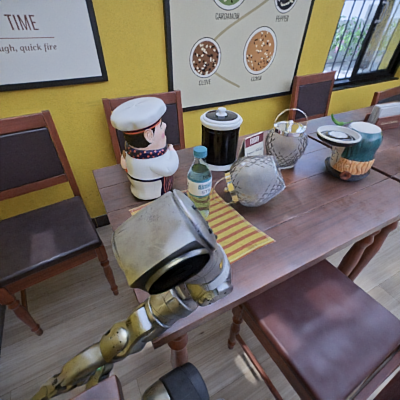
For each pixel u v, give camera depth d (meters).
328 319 0.785
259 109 1.803
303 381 0.664
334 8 1.610
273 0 1.374
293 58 1.658
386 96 1.847
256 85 1.645
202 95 1.506
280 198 0.792
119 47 1.182
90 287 1.373
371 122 1.212
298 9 1.474
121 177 0.882
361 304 0.825
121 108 0.654
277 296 0.846
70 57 1.101
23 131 1.057
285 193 0.813
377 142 0.779
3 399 0.994
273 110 1.872
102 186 0.839
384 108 1.157
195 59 1.360
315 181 0.870
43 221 1.130
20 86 1.077
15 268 0.931
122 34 1.158
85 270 1.460
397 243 1.638
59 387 0.423
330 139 0.738
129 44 1.194
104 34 1.126
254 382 1.033
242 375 1.053
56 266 1.009
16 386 1.025
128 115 0.608
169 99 1.333
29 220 1.135
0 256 0.974
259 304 0.823
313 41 1.680
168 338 0.471
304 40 1.614
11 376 1.051
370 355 0.707
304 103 1.771
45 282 1.397
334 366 0.684
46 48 1.047
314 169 0.933
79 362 0.411
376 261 1.521
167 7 1.159
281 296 0.846
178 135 1.453
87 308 1.279
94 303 1.300
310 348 0.719
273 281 0.559
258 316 0.793
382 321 0.782
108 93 1.275
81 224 1.116
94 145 1.397
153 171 0.701
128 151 0.687
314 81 1.728
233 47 1.421
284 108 1.913
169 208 0.194
